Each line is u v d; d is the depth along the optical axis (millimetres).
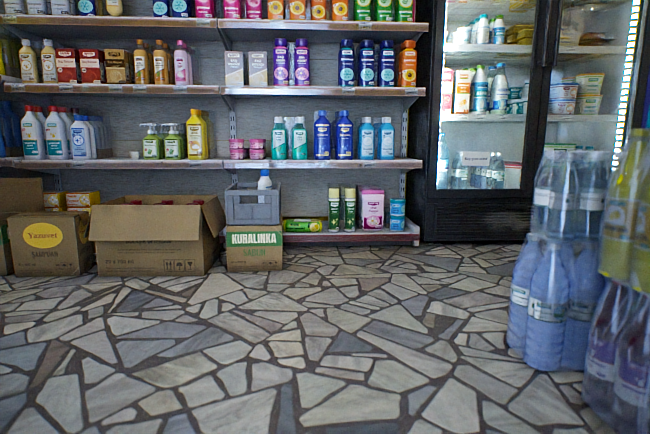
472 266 1865
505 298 1498
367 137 2084
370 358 1089
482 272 1780
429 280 1679
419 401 913
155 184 2379
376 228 2167
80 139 2003
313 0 2005
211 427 829
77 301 1454
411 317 1336
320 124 2058
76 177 2346
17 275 1690
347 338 1196
